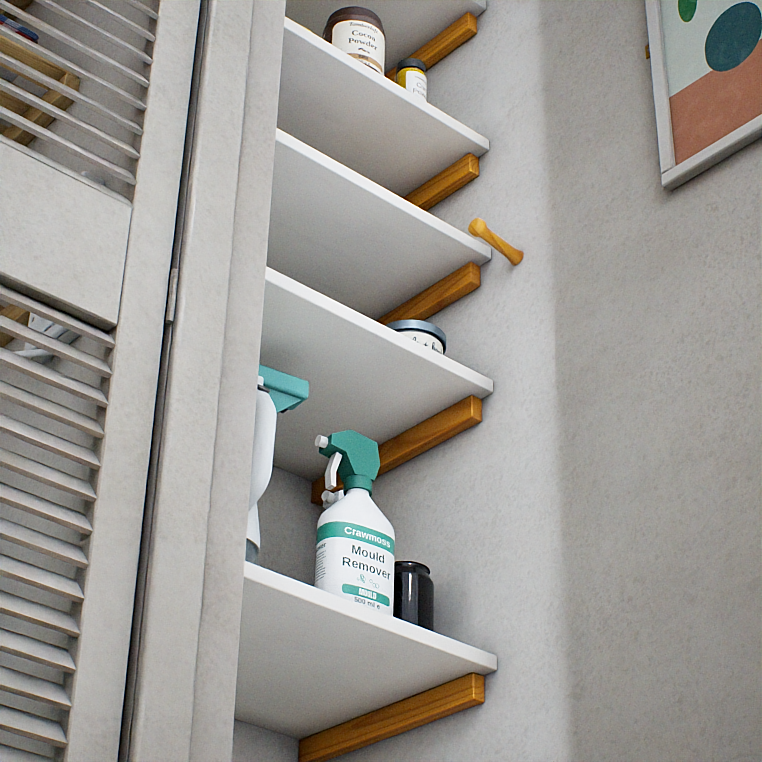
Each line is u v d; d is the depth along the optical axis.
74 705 1.360
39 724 1.343
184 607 1.455
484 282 2.138
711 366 1.766
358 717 1.974
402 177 2.292
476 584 1.929
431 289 2.190
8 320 1.491
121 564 1.450
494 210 2.180
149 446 1.524
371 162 2.267
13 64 1.600
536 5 2.284
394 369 1.997
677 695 1.631
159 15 1.770
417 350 1.971
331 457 1.901
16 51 2.009
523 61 2.258
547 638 1.804
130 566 1.456
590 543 1.808
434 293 2.181
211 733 1.438
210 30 1.790
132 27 1.735
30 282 1.508
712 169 1.881
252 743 2.000
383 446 2.141
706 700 1.601
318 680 1.882
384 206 2.056
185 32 1.785
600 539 1.799
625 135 2.026
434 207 2.293
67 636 1.538
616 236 1.968
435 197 2.277
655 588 1.709
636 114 2.025
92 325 1.558
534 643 1.817
